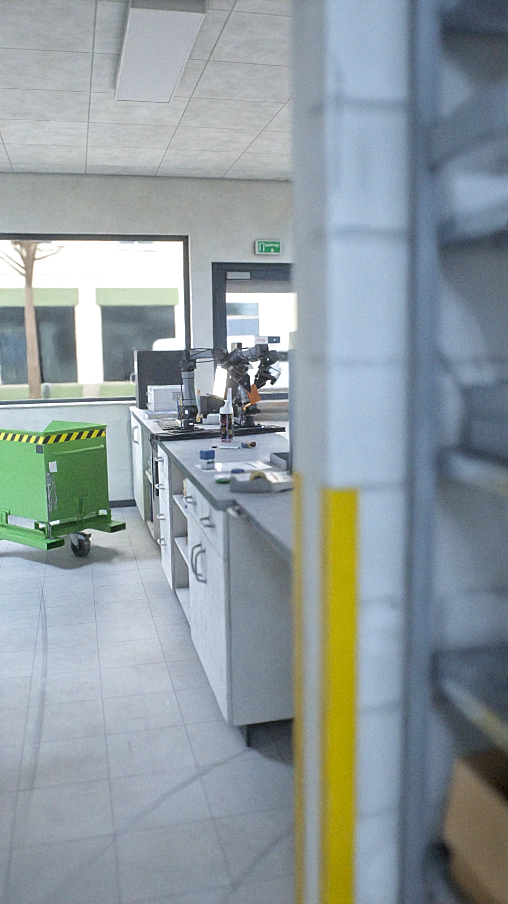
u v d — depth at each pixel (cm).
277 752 260.1
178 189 649.2
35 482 490.6
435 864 127.3
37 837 214.0
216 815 224.4
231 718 261.3
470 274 120.3
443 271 119.1
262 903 187.0
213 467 312.9
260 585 257.2
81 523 509.9
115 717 286.8
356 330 116.9
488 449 110.2
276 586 258.6
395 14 111.8
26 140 522.5
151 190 643.8
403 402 120.4
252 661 260.2
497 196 119.7
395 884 132.5
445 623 127.6
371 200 114.7
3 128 491.9
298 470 136.1
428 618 122.1
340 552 120.8
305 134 122.6
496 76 117.0
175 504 403.6
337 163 112.6
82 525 512.4
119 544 545.2
